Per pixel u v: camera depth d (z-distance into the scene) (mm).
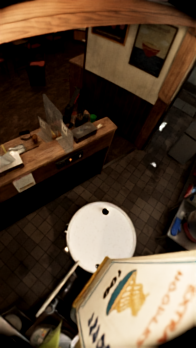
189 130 2489
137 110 2574
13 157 1362
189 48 1511
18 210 1977
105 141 1890
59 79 3928
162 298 201
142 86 2244
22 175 1400
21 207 1967
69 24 456
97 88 2762
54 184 2030
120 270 466
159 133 3350
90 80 2732
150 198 2601
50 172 1677
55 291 821
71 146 1574
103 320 309
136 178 2756
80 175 2318
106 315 316
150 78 2092
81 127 1618
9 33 383
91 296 533
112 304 333
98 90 2779
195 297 151
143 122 2659
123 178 2730
